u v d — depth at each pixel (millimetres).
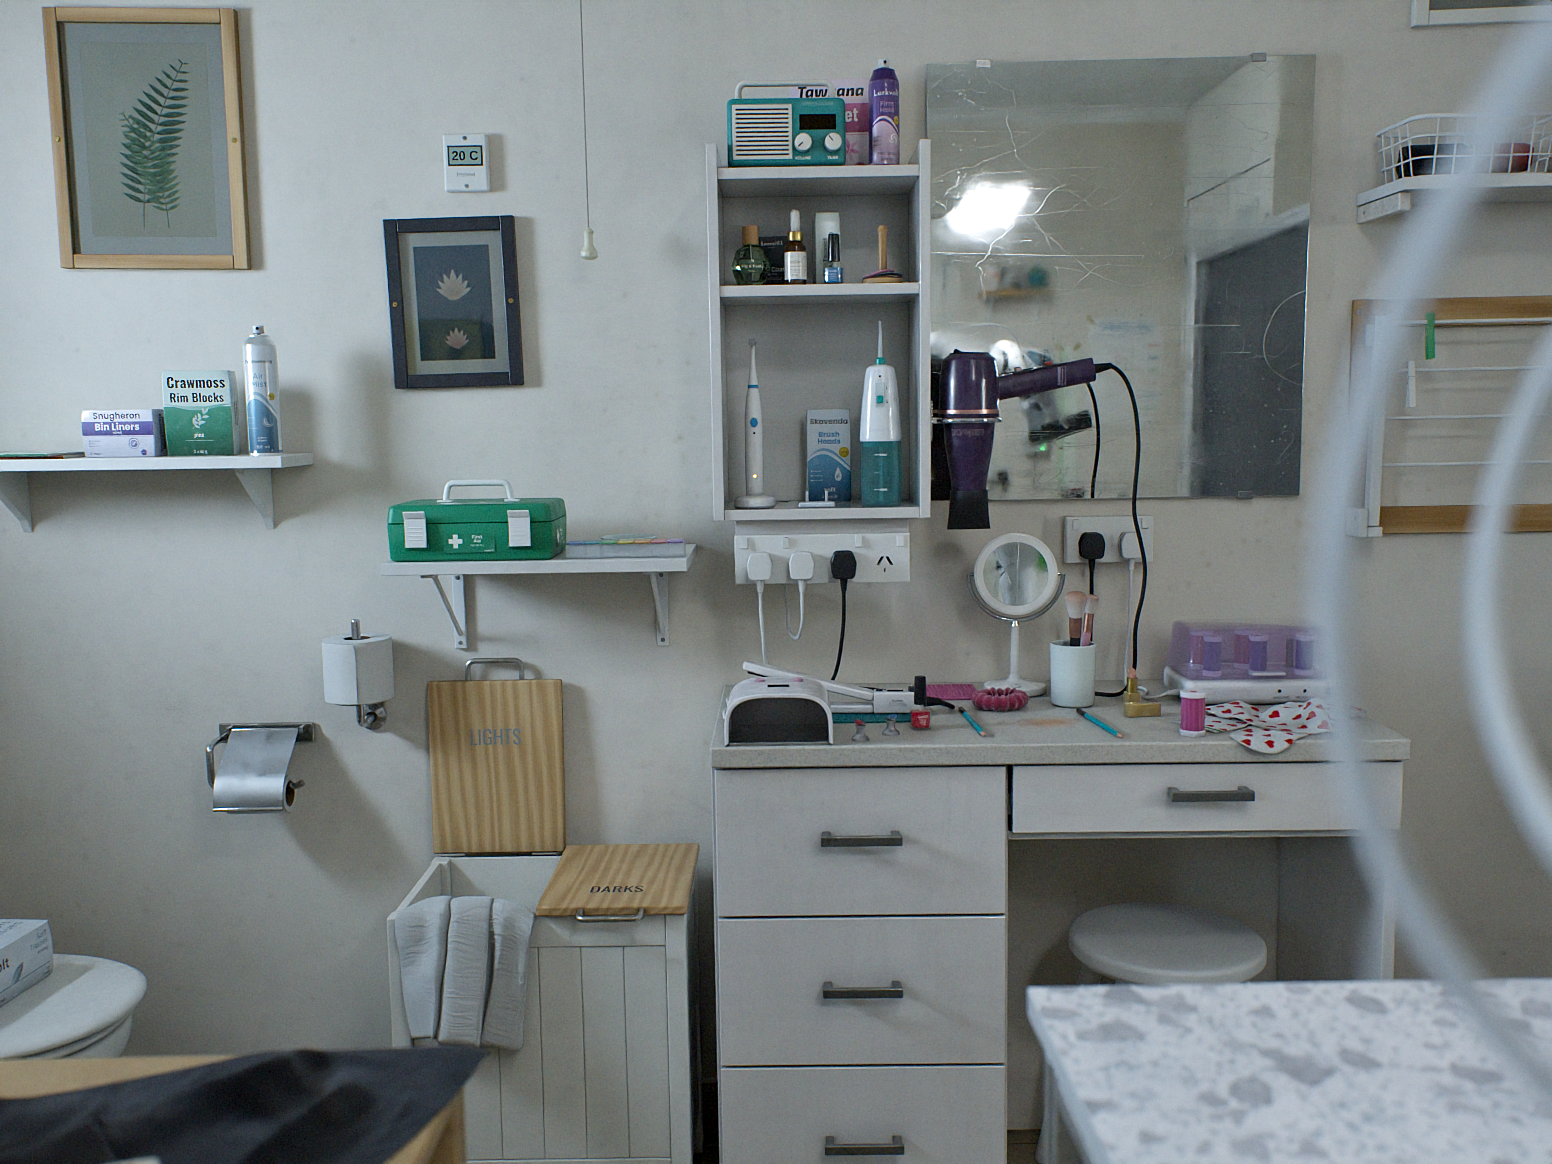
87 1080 991
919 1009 1971
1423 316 2255
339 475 2313
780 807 1936
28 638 2352
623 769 2372
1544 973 2404
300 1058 988
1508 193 2137
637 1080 2104
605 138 2241
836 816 1937
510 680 2334
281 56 2230
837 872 1947
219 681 2359
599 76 2229
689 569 2328
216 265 2255
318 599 2340
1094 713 2091
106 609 2345
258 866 2399
